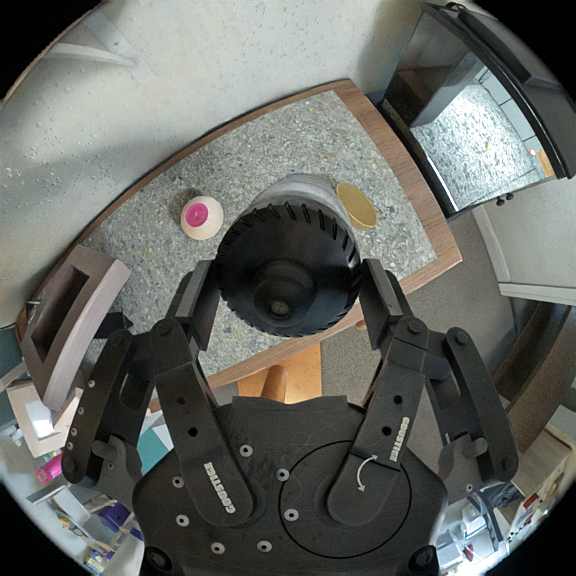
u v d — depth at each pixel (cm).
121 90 19.1
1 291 30.7
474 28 9.4
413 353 6.9
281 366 120.3
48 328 30.2
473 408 5.3
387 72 37.6
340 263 9.7
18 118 9.3
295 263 9.4
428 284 115.7
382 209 37.5
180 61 20.0
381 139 36.6
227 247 9.9
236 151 38.0
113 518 119.3
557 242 57.2
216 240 39.2
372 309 9.8
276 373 110.3
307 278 9.3
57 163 21.8
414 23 20.3
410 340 7.2
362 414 5.7
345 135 36.8
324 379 121.8
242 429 5.5
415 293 116.4
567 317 68.5
